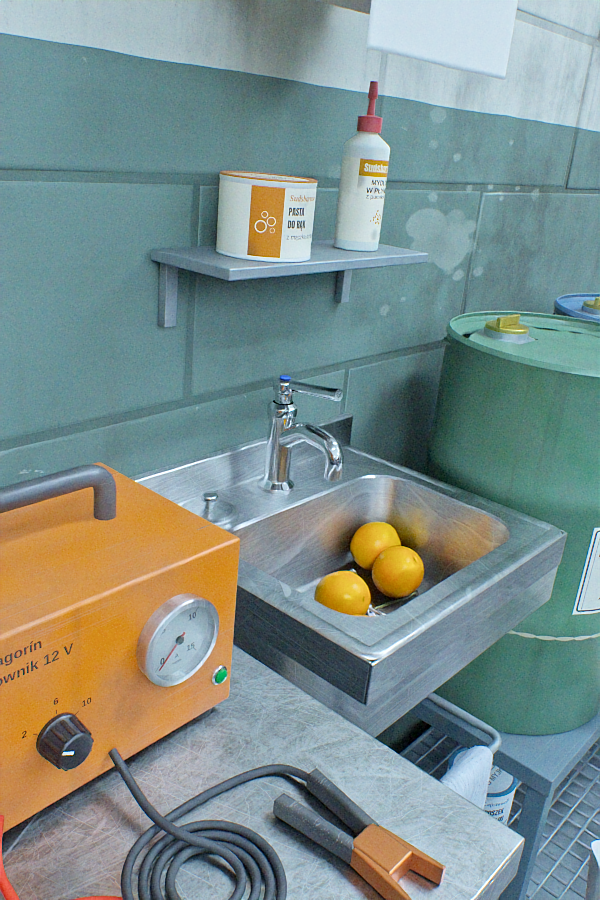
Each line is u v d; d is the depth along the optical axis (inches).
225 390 38.45
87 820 19.99
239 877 18.55
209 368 37.12
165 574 20.24
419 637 29.65
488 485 42.14
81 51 27.65
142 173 31.13
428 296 49.17
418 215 45.67
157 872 18.53
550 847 63.40
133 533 21.74
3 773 18.29
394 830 20.57
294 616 29.78
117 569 19.95
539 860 62.14
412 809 21.27
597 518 41.21
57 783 19.72
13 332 29.12
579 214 61.37
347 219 36.78
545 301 61.75
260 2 32.69
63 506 22.84
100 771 20.77
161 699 21.70
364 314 44.81
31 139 27.31
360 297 44.04
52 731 18.57
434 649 31.05
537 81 50.71
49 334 30.27
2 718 17.75
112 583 19.33
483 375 41.23
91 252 30.50
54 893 18.05
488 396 41.19
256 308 38.19
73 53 27.46
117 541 21.25
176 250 32.54
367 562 41.65
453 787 38.41
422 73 41.89
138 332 33.40
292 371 41.69
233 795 21.16
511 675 45.02
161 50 29.97
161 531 21.99
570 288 64.48
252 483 40.47
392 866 18.79
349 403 46.50
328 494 40.60
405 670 29.65
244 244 31.73
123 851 19.24
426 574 42.60
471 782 39.33
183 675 21.38
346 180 36.33
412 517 42.72
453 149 46.15
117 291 31.96
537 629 43.52
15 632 17.29
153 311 33.64
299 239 32.15
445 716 47.44
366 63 38.52
